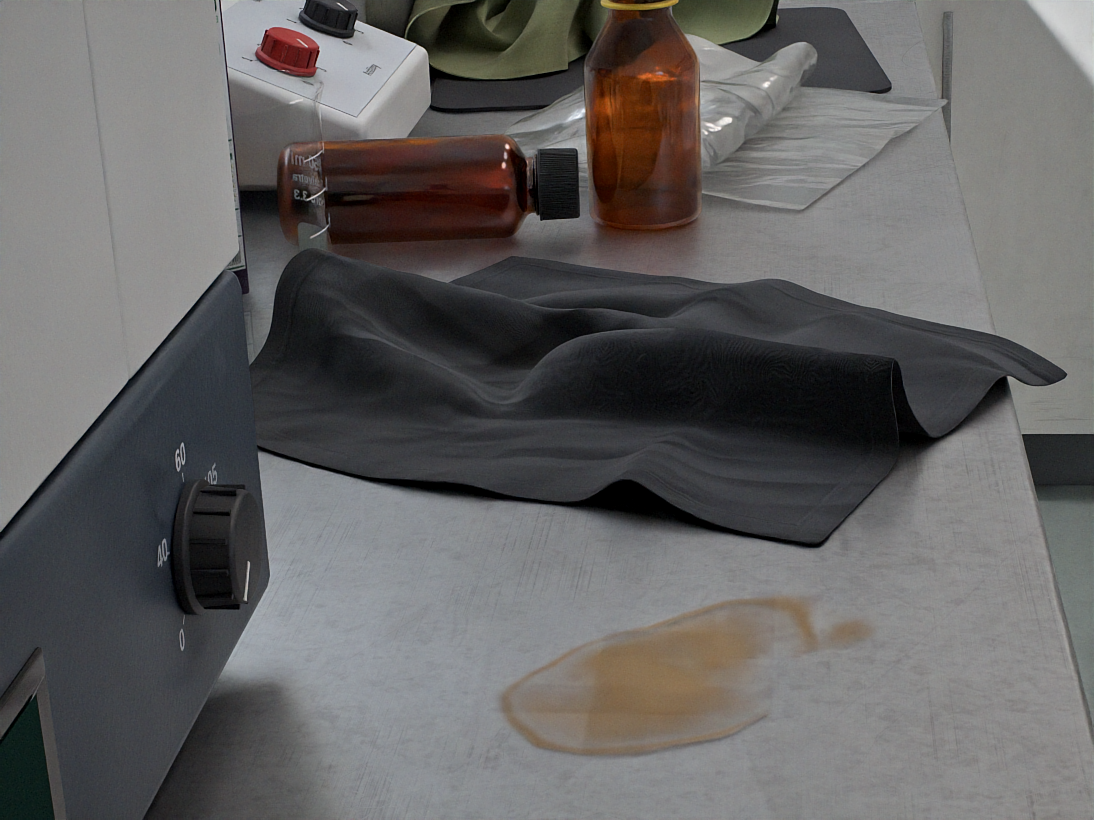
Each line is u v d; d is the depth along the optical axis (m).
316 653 0.564
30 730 0.387
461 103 1.153
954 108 2.643
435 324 0.760
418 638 0.570
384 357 0.730
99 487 0.429
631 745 0.513
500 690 0.541
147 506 0.460
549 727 0.522
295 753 0.516
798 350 0.674
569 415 0.714
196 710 0.496
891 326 0.767
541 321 0.762
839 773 0.496
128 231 0.447
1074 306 2.717
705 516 0.629
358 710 0.535
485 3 1.265
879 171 0.994
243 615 0.538
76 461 0.421
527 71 1.201
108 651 0.434
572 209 0.904
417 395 0.717
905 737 0.510
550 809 0.487
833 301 0.812
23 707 0.384
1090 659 2.422
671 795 0.491
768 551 0.611
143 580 0.457
